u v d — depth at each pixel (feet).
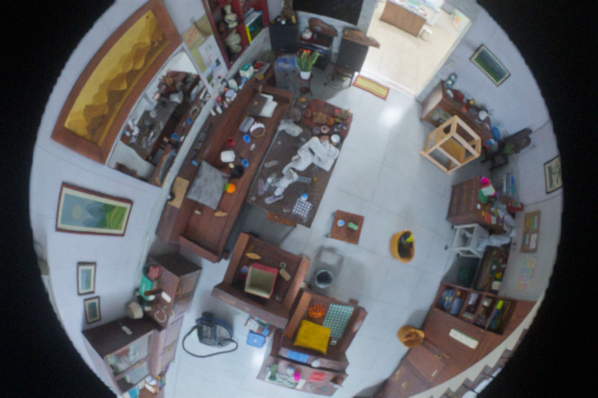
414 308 8.318
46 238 1.461
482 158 9.599
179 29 3.497
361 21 6.704
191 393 7.235
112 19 1.207
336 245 8.876
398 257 7.983
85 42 0.864
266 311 6.042
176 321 7.215
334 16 6.778
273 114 8.446
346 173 9.363
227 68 6.788
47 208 1.549
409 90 10.190
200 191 6.938
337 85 10.138
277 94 8.194
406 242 8.733
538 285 2.507
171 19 2.899
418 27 10.055
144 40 2.686
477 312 4.876
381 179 9.325
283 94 8.177
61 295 1.687
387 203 9.151
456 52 5.348
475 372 2.599
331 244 8.884
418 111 9.971
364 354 7.965
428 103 8.950
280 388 7.609
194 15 3.568
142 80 3.419
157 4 2.087
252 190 7.409
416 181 9.318
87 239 3.192
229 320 8.306
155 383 5.891
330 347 6.803
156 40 3.043
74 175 2.431
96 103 2.388
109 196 3.843
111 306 4.254
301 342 6.121
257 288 7.136
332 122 7.326
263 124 8.373
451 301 6.891
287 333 6.713
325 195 9.210
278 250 7.601
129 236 5.127
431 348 6.226
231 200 7.886
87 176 2.894
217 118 7.257
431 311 7.950
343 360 5.877
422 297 8.400
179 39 3.667
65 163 2.033
